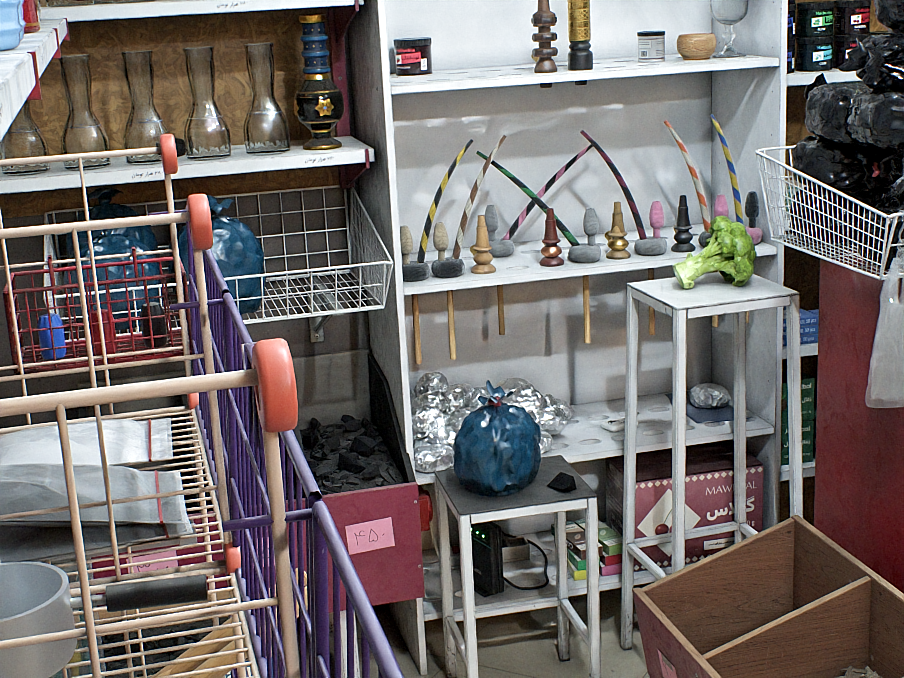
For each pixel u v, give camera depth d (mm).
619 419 3175
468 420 2743
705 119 3245
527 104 3121
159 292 2593
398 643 3186
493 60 3074
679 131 3236
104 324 1180
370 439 2969
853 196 2524
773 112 2945
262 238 3034
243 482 780
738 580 2652
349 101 3021
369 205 2976
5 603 769
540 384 3307
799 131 3320
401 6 2990
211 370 815
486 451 2695
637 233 3232
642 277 3306
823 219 2422
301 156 2734
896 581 2507
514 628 3229
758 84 2997
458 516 2675
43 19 2543
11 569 765
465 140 3104
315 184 3042
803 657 2393
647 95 3192
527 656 3094
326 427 3143
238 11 2632
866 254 2333
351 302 3139
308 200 3053
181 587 741
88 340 791
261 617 719
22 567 765
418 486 3009
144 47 2873
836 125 2430
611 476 3233
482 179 2864
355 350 3160
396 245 2769
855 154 2491
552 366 3303
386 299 2909
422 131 3073
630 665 3031
